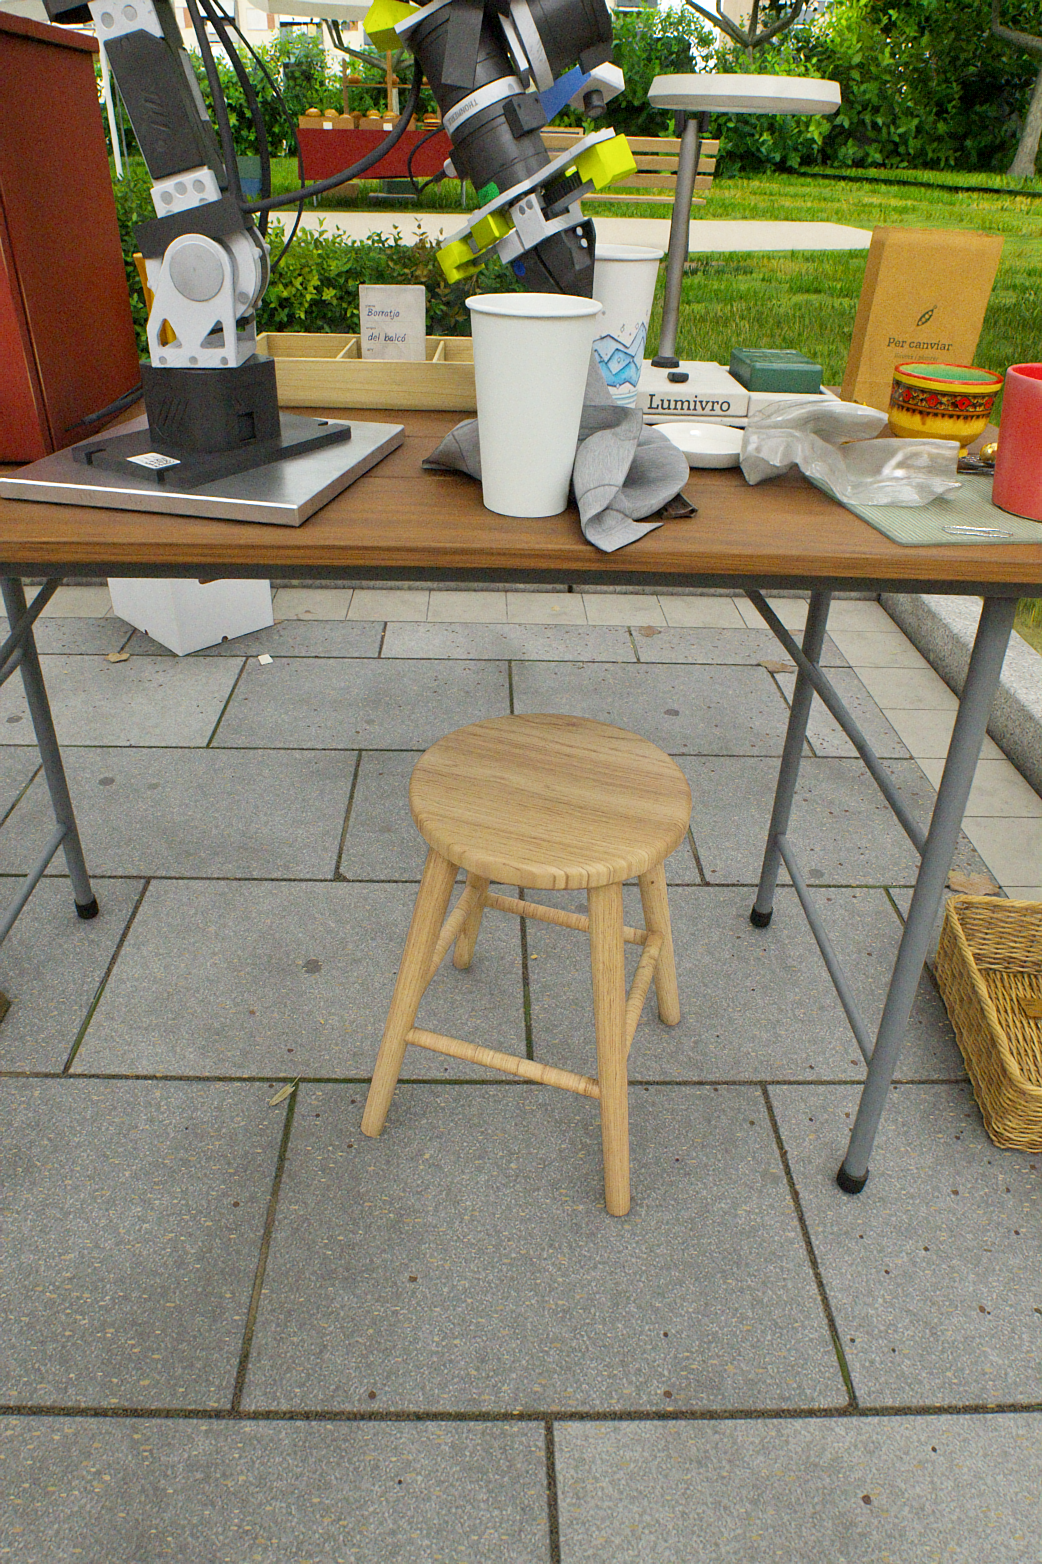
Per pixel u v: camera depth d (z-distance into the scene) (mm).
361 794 1765
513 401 629
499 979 1388
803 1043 1302
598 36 596
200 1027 1297
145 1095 1203
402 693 2085
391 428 815
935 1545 823
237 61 617
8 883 1532
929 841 864
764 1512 843
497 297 655
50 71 729
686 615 2461
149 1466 860
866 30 21506
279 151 41860
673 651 2290
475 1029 1309
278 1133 1163
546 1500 848
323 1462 868
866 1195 1110
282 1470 862
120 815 1692
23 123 689
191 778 1794
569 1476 865
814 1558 815
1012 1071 1103
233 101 39719
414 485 735
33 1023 1293
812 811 1756
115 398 889
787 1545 822
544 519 676
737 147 22128
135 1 573
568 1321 983
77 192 788
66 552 630
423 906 1004
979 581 650
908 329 943
